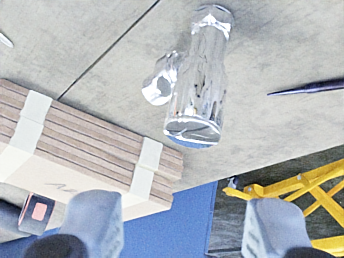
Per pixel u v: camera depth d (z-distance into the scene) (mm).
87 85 346
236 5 235
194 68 212
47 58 320
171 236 1341
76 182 392
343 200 2477
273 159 400
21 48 315
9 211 758
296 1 224
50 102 374
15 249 1226
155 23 262
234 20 246
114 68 316
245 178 2473
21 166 382
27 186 438
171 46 279
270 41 256
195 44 227
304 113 319
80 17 270
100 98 361
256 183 2509
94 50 299
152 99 265
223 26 232
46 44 304
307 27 240
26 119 352
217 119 203
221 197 2853
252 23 245
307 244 88
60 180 396
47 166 367
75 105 382
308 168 2187
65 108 380
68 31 285
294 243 87
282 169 2261
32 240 1117
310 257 81
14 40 308
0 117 343
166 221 1347
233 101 324
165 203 407
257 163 415
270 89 300
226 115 345
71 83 347
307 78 281
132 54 295
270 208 97
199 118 197
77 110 385
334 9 224
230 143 388
